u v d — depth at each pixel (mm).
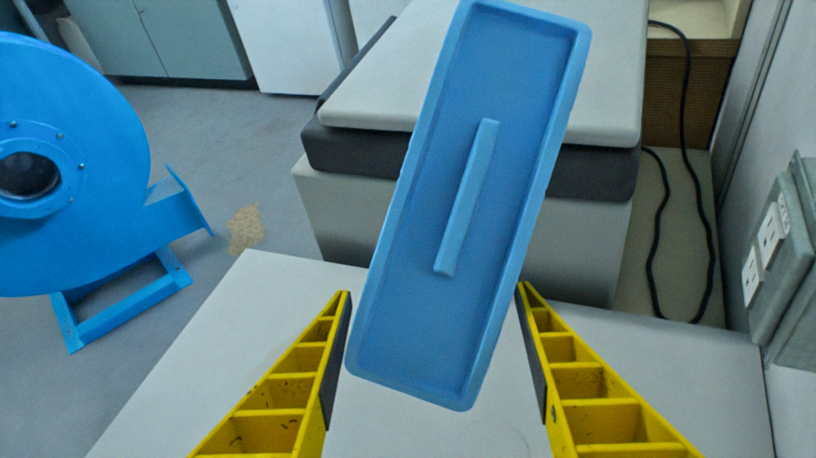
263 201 2145
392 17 801
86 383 1587
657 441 132
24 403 1565
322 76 2590
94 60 3323
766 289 330
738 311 604
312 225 689
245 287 671
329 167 603
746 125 667
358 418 515
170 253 1977
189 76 2911
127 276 1921
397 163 564
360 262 709
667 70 836
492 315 177
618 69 534
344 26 2517
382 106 546
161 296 1796
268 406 159
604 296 597
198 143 2573
